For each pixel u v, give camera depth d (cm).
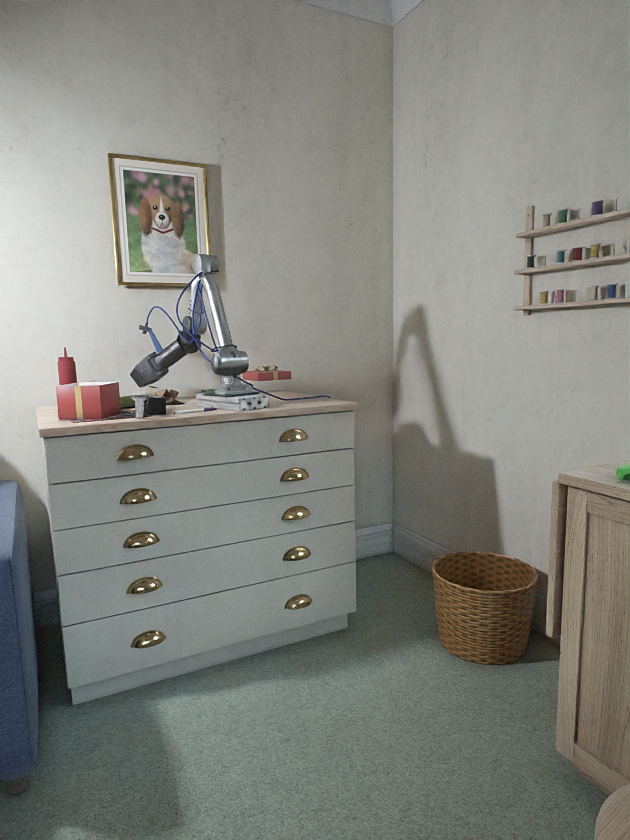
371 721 157.3
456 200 221.6
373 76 246.4
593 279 171.7
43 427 150.0
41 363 202.3
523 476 203.3
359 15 239.1
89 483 156.5
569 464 185.3
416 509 263.3
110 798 132.7
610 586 120.0
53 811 129.4
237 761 143.5
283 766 141.4
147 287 215.3
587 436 178.3
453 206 223.4
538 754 143.5
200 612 176.1
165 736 153.2
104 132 202.0
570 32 171.3
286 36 227.0
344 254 251.0
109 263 208.2
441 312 235.4
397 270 260.2
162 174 210.7
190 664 182.2
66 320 204.2
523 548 206.4
